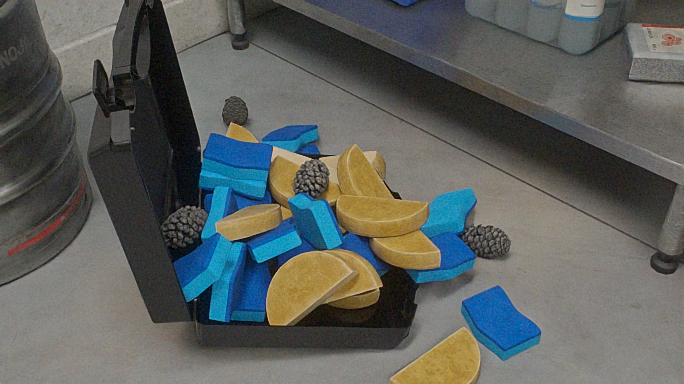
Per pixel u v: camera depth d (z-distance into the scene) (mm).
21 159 1084
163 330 1086
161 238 867
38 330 1091
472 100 1524
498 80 1204
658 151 1052
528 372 1015
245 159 1137
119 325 1095
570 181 1321
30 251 1159
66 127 1183
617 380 1002
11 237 1122
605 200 1280
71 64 1512
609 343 1049
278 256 1095
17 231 1126
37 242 1162
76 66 1522
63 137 1165
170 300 933
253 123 1480
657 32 1206
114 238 1237
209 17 1711
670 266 1140
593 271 1154
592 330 1067
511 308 1066
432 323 1084
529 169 1349
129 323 1097
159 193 1104
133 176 808
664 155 1045
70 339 1077
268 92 1565
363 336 1017
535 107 1160
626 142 1073
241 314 1031
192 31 1694
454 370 986
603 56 1253
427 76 1598
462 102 1519
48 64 1114
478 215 1258
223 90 1575
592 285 1132
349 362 1035
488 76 1214
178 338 1074
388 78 1596
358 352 1047
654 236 1210
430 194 1303
